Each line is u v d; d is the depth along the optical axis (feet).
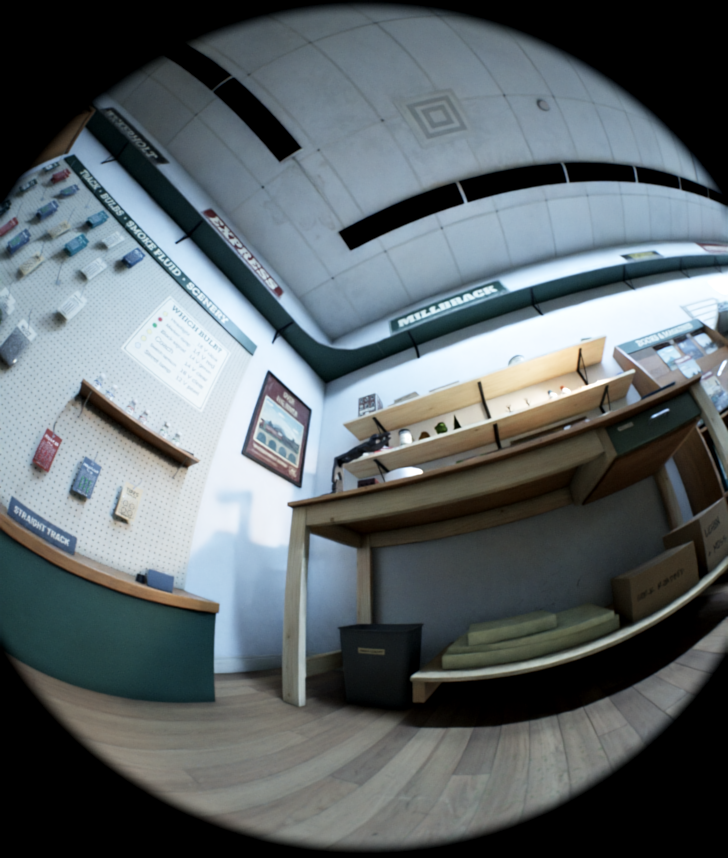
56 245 1.207
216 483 3.996
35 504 1.131
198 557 3.182
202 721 0.962
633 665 0.824
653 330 3.480
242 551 3.971
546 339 5.222
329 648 3.947
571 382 4.390
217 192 4.958
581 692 0.995
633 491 2.759
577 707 0.780
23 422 1.138
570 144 2.740
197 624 1.920
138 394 2.935
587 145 2.421
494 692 1.865
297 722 1.456
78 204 1.274
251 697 1.862
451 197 5.382
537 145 3.311
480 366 5.863
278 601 4.171
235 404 4.916
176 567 2.712
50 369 1.567
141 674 1.019
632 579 1.345
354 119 3.574
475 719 1.324
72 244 1.424
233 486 4.309
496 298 5.956
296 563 3.107
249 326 5.873
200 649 1.771
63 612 0.688
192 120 2.448
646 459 1.950
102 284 2.309
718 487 1.100
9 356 0.821
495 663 1.686
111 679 0.692
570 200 4.552
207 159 3.894
